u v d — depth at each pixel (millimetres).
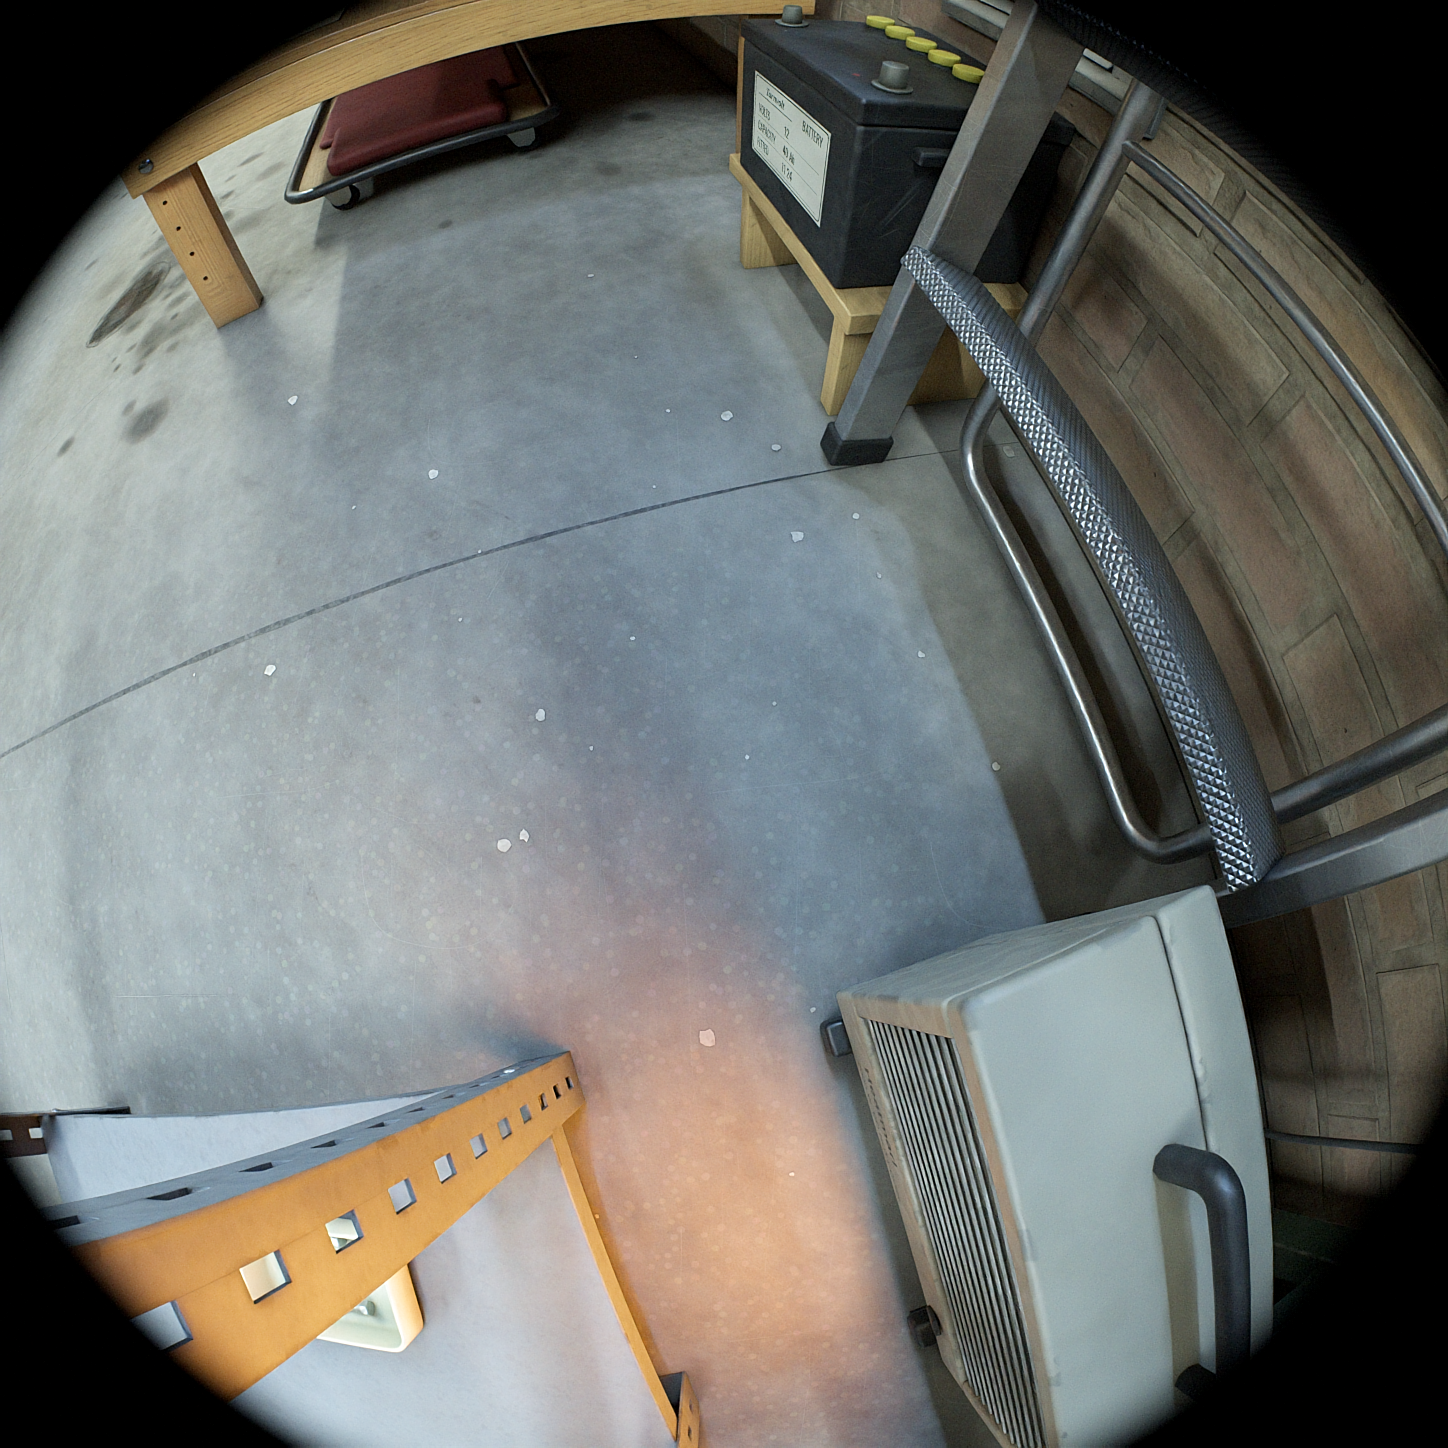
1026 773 510
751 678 531
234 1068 435
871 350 473
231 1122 335
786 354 634
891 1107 363
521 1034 454
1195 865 486
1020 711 524
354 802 502
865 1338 382
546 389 620
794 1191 422
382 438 607
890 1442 344
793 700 526
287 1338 86
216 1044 440
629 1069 448
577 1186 352
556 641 540
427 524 574
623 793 505
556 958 471
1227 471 367
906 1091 319
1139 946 211
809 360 632
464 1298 310
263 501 590
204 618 551
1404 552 241
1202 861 487
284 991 457
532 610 548
